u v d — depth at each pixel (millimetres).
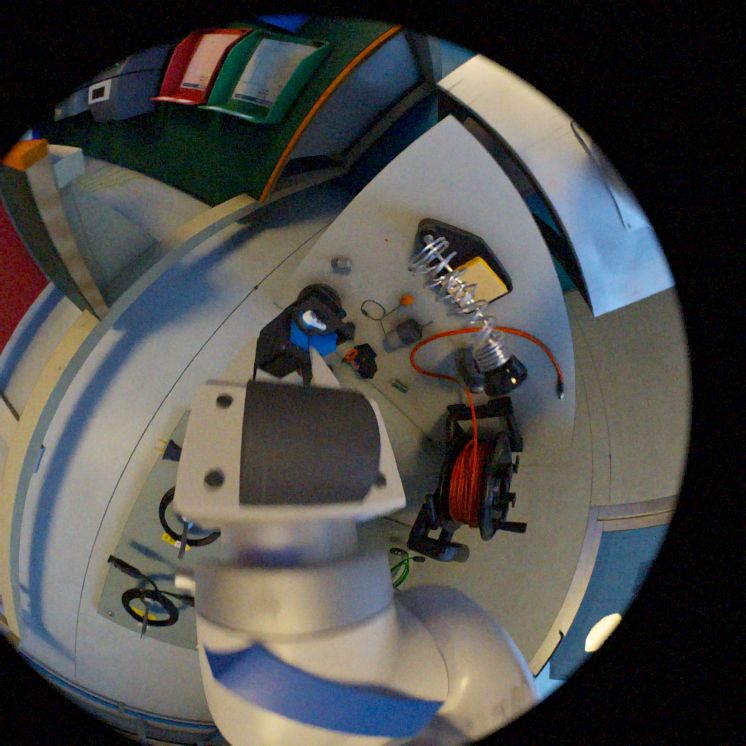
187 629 235
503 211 109
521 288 165
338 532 64
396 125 326
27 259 95
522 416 326
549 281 128
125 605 166
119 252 182
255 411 58
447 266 161
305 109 131
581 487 234
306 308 128
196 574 51
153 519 274
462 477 342
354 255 268
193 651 227
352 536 69
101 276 180
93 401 266
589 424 276
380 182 159
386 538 493
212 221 286
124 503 267
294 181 397
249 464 53
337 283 328
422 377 420
